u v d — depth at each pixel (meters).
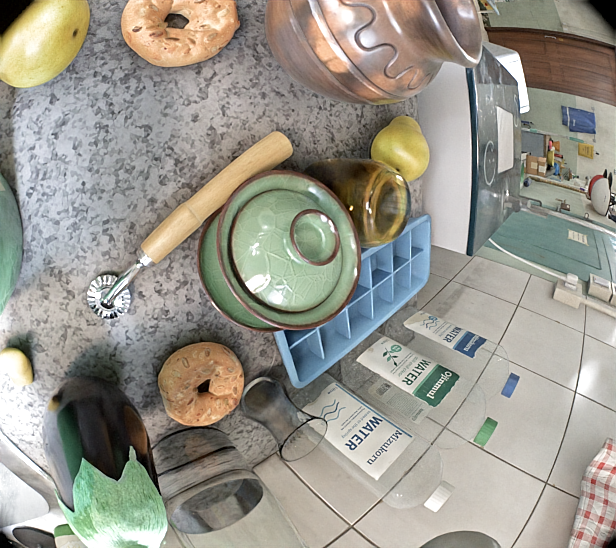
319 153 0.255
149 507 0.093
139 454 0.124
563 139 2.194
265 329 0.212
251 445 0.326
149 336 0.203
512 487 0.234
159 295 0.200
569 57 1.474
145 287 0.190
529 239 0.888
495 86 0.328
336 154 0.269
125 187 0.158
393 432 0.268
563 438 0.259
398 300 0.384
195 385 0.216
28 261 0.121
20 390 0.125
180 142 0.172
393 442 0.258
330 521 0.262
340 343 0.334
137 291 0.187
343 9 0.100
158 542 0.087
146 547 0.077
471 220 0.378
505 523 0.193
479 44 0.120
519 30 1.774
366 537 0.236
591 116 1.638
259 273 0.164
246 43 0.168
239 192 0.163
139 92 0.137
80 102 0.111
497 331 0.503
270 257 0.163
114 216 0.159
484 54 0.278
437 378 0.308
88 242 0.151
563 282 0.541
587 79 1.450
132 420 0.145
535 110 2.320
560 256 0.743
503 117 0.383
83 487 0.077
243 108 0.192
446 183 0.388
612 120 1.420
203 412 0.230
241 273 0.164
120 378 0.192
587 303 0.480
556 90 1.902
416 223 0.345
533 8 1.339
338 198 0.203
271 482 0.320
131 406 0.159
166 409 0.215
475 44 0.121
